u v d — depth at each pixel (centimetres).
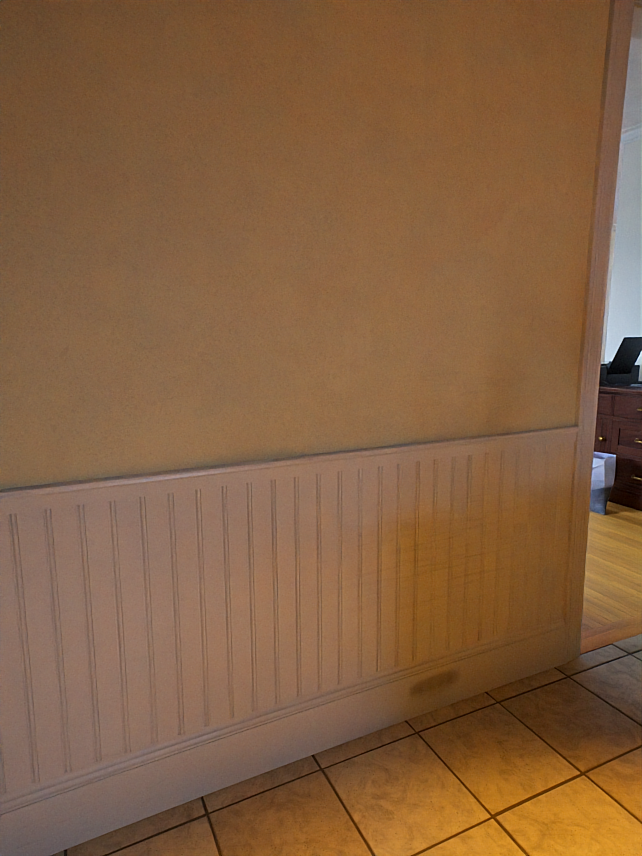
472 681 180.5
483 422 168.8
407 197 146.0
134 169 117.0
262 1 123.4
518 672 189.4
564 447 184.8
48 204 111.3
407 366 153.9
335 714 158.6
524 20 153.5
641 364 423.9
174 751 138.7
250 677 146.2
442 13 142.6
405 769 152.0
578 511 191.3
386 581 161.0
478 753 157.7
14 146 107.6
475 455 168.6
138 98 115.5
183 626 136.0
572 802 142.1
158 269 121.9
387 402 152.8
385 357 150.4
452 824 135.7
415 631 168.8
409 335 152.6
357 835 132.8
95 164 113.9
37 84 107.9
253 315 132.7
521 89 156.5
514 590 184.5
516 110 156.9
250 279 131.1
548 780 148.8
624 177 425.6
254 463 136.6
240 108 124.5
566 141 166.3
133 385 123.2
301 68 129.1
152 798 138.1
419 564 165.4
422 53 141.8
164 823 136.7
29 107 107.8
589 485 192.3
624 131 417.0
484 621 180.6
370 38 135.3
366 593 158.5
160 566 131.3
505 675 186.8
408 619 166.7
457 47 145.9
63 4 107.9
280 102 128.1
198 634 138.1
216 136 123.2
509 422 173.4
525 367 172.8
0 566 116.7
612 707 177.0
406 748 159.4
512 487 177.3
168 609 133.8
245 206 128.1
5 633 119.1
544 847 130.1
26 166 108.9
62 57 109.0
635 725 169.3
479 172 154.6
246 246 129.5
